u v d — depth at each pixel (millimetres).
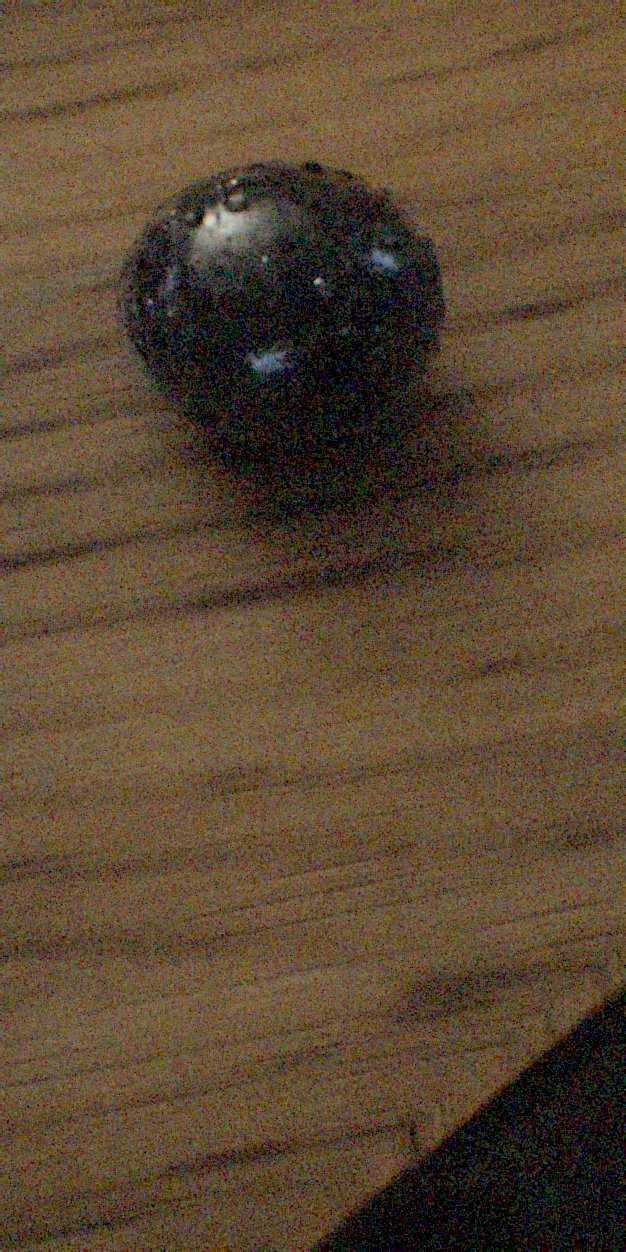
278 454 165
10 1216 144
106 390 166
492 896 153
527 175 175
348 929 152
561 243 172
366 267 146
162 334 149
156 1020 149
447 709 158
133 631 159
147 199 173
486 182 174
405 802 155
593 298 171
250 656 159
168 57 177
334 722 157
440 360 168
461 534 163
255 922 152
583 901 153
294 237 145
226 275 145
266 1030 149
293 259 145
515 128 176
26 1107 147
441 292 171
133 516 163
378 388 151
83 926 151
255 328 145
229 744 157
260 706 158
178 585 161
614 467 166
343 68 178
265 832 154
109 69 177
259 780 156
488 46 179
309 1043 149
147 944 151
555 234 173
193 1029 149
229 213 147
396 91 177
